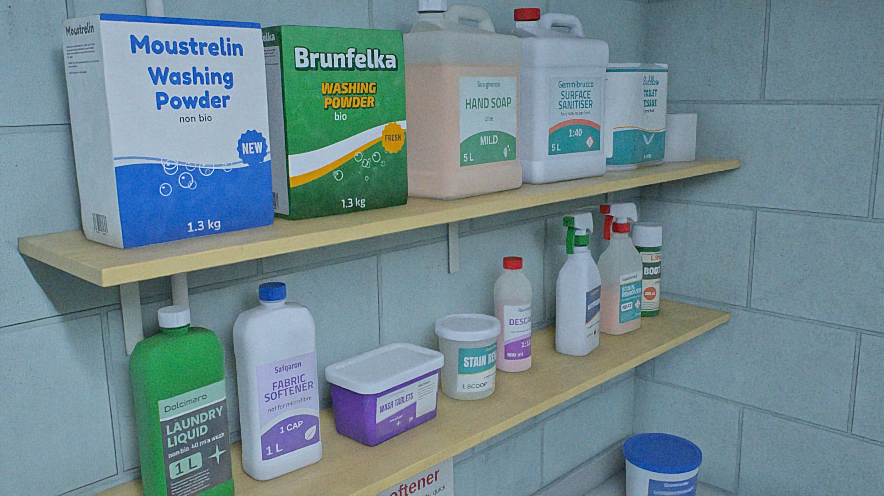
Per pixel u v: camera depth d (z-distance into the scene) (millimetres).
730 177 1670
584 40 1287
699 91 1690
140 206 795
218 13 1009
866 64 1449
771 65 1573
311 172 954
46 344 909
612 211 1517
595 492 1802
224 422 927
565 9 1531
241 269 1084
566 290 1424
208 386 903
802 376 1625
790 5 1529
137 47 771
